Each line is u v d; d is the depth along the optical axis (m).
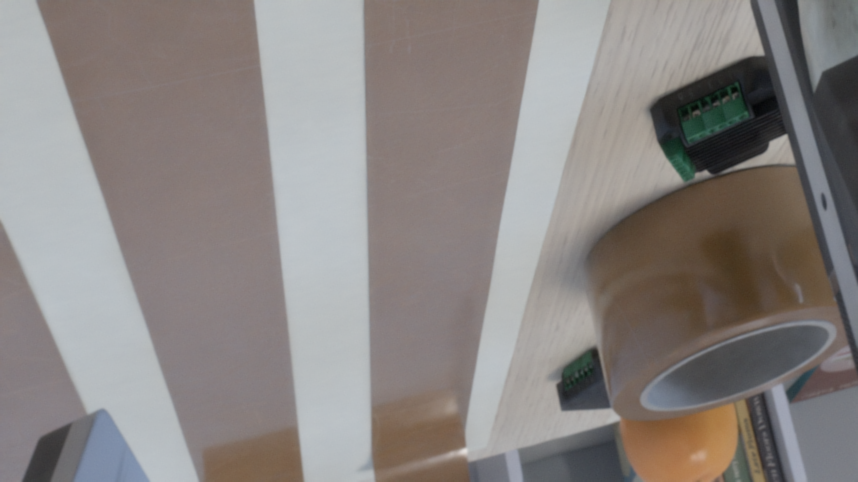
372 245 0.471
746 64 0.442
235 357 0.519
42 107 0.345
